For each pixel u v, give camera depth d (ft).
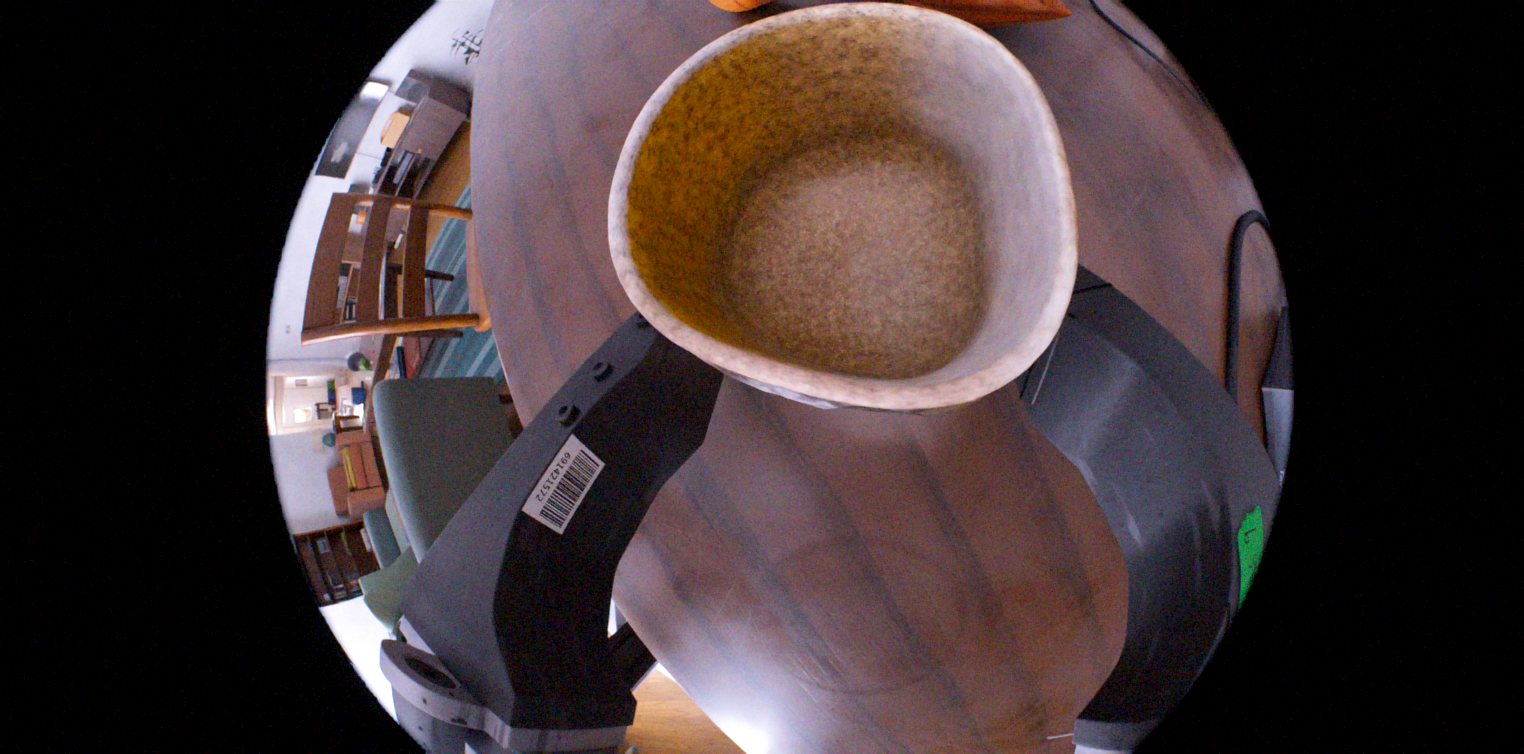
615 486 0.186
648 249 0.164
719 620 0.362
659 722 3.517
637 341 0.198
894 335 0.263
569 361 0.407
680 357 0.219
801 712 0.338
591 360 0.199
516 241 0.445
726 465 0.350
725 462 0.350
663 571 0.379
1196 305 0.200
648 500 0.212
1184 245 0.200
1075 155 0.238
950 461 0.292
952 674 0.287
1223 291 0.178
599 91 0.400
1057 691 0.243
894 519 0.307
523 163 0.449
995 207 0.171
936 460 0.296
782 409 0.333
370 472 5.742
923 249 0.256
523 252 0.438
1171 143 0.180
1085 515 0.252
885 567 0.310
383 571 2.188
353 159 2.714
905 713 0.301
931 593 0.297
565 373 0.410
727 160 0.217
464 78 3.998
